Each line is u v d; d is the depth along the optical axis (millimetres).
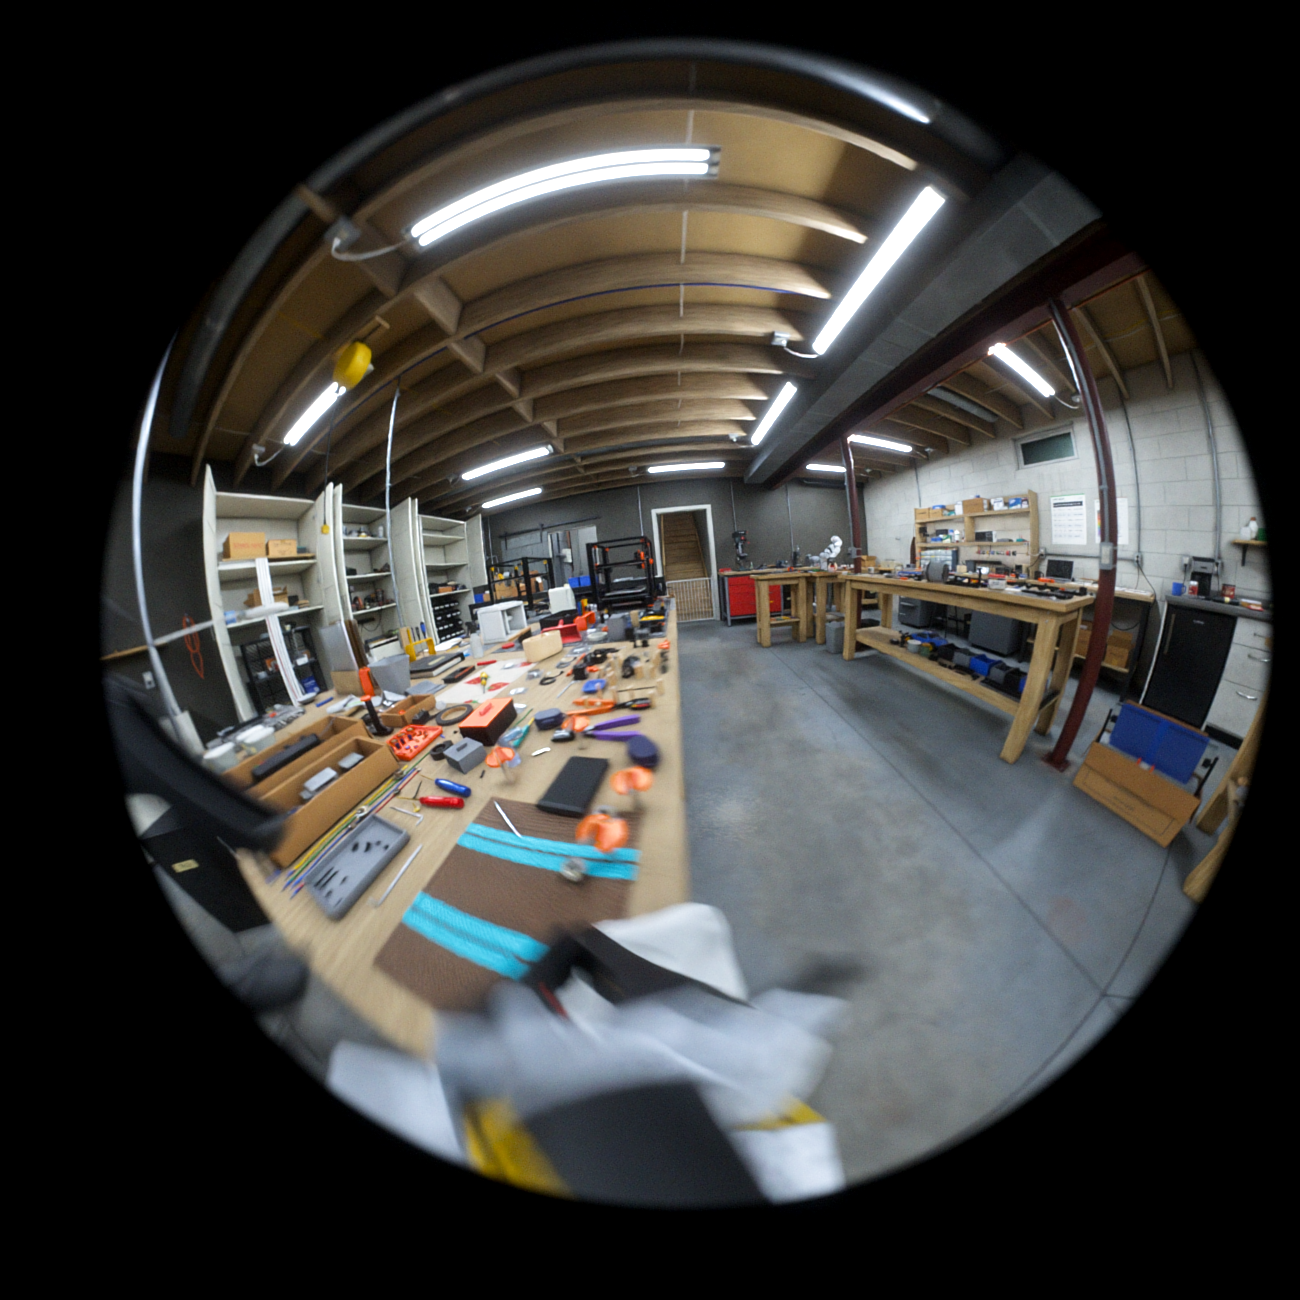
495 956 96
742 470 4271
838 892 557
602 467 3445
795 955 394
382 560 2100
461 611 3756
